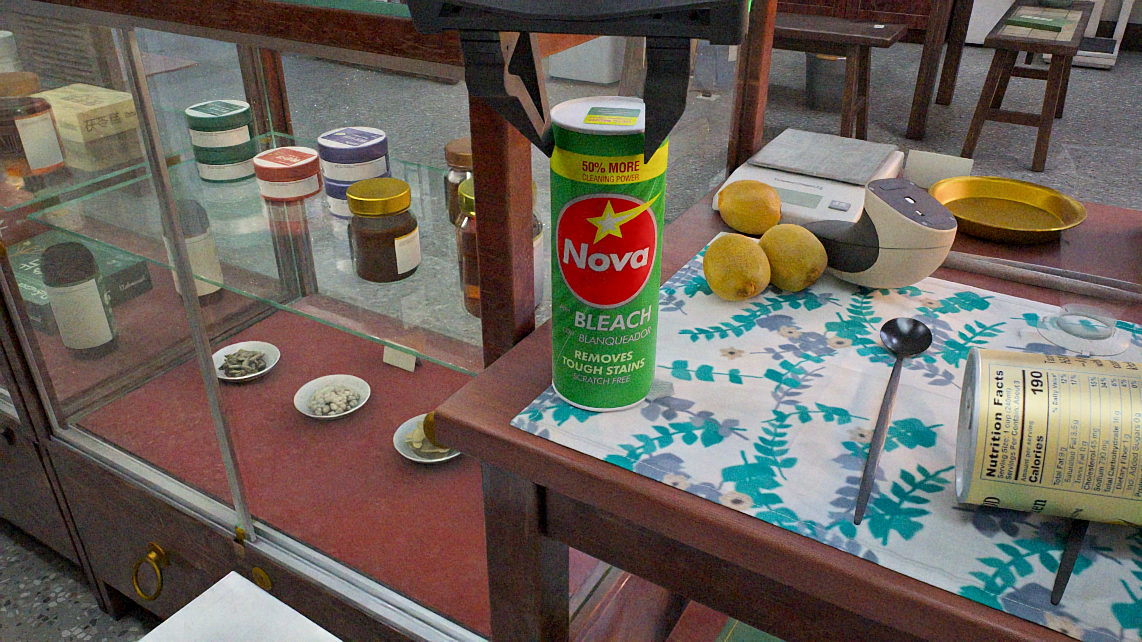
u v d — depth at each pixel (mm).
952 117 3651
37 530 1368
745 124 959
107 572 1283
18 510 1375
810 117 3660
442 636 882
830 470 491
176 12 663
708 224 795
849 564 431
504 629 644
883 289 680
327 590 942
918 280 648
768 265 647
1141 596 410
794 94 3969
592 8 354
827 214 769
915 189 662
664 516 478
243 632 600
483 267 608
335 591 933
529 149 576
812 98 3735
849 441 514
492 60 401
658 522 482
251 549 996
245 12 624
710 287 659
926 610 413
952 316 644
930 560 432
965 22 3626
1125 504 407
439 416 545
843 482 482
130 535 1174
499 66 401
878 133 3469
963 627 406
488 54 399
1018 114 3053
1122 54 4617
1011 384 423
